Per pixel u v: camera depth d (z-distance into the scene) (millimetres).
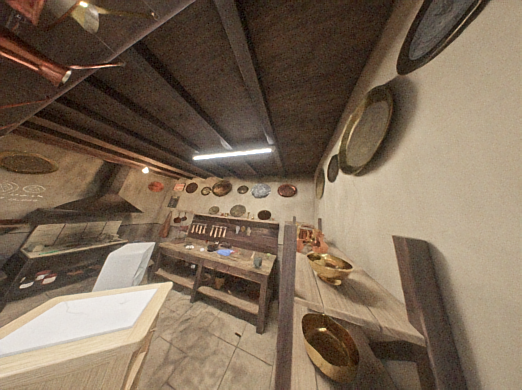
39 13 124
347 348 423
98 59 482
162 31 537
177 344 1143
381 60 473
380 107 459
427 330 239
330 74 652
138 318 709
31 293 1594
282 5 446
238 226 2356
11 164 1575
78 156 2058
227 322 1400
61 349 540
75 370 527
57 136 1442
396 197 376
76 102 982
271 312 1584
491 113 196
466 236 219
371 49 544
